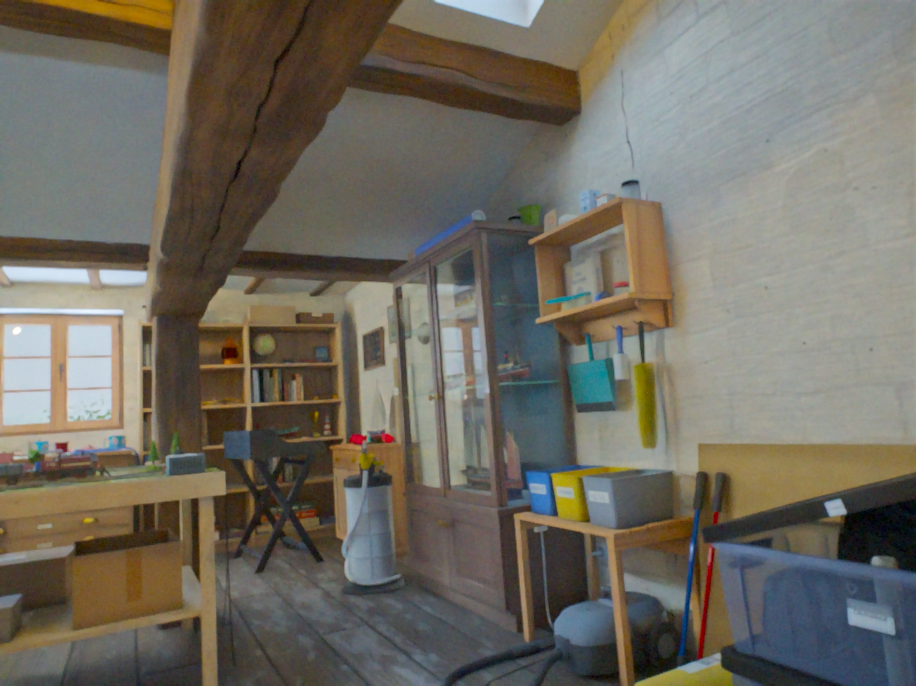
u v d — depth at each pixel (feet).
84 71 7.474
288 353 18.092
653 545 7.777
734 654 4.913
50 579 7.908
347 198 10.567
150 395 16.257
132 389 16.155
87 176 8.859
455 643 8.274
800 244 6.236
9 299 15.174
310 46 3.245
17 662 8.730
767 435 6.578
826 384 6.012
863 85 5.705
